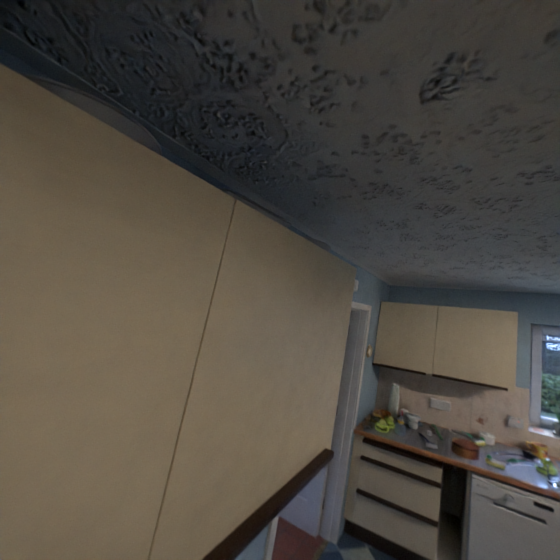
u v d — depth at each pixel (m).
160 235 0.326
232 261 0.430
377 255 1.560
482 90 0.412
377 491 1.931
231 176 0.781
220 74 0.435
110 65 0.440
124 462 0.307
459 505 2.124
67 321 0.254
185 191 0.351
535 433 2.046
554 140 0.499
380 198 0.818
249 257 0.464
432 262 1.585
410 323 2.361
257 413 0.509
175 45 0.393
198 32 0.370
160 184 0.322
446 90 0.418
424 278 2.174
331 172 0.699
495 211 0.821
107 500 0.294
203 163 0.720
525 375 2.159
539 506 1.538
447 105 0.447
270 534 1.151
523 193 0.699
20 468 0.233
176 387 0.358
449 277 2.008
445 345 2.200
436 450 1.871
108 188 0.276
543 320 2.191
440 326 2.249
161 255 0.329
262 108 0.499
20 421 0.231
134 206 0.299
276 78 0.431
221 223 0.406
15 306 0.224
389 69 0.394
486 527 1.620
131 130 0.359
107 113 0.335
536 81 0.387
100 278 0.275
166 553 0.361
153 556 0.345
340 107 0.476
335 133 0.546
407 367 2.288
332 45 0.368
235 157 0.677
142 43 0.395
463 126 0.489
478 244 1.157
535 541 1.516
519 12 0.307
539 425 2.194
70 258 0.253
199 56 0.406
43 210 0.235
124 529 0.311
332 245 1.434
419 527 1.774
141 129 0.372
